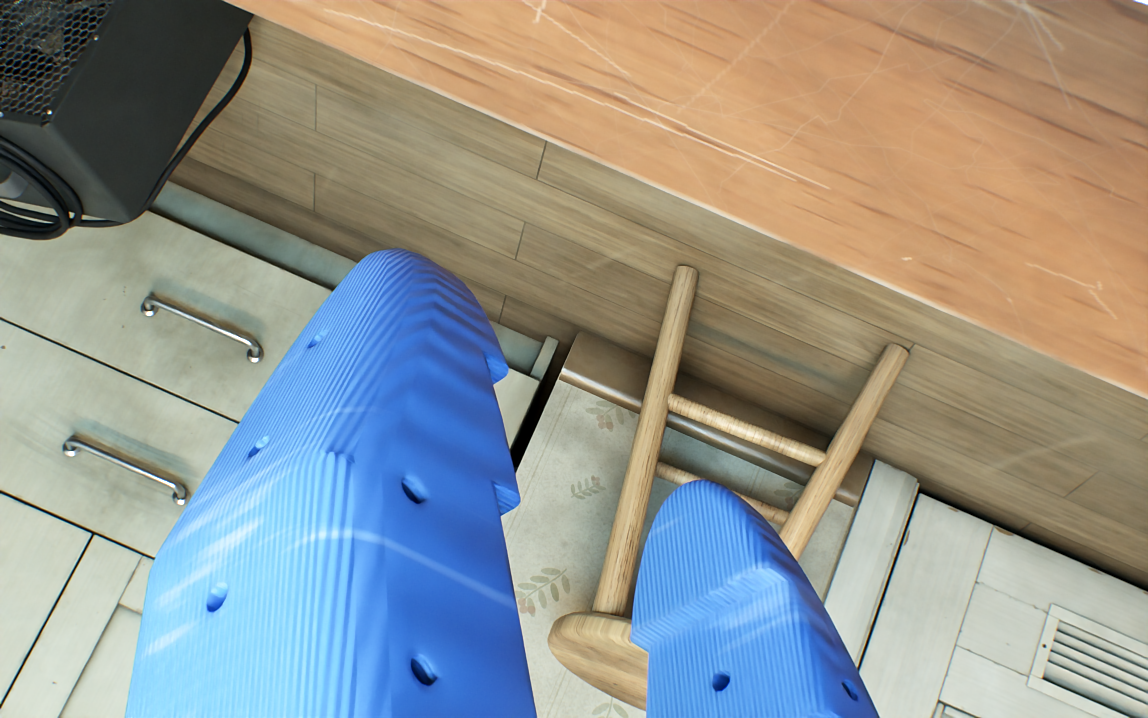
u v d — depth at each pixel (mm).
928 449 2232
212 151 2290
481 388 94
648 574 119
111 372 2259
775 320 2093
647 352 2306
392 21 184
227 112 2177
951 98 158
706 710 112
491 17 176
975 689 2235
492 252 2228
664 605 116
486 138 1985
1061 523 2268
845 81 162
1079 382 1943
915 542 2296
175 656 80
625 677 2022
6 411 2222
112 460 2178
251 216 2419
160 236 2335
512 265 2238
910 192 174
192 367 2275
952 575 2287
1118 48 144
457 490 86
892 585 2271
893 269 188
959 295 187
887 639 2244
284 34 1959
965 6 147
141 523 2193
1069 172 161
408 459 84
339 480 80
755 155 179
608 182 1965
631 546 1969
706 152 182
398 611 77
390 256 101
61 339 2266
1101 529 2238
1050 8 143
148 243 2329
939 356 2015
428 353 92
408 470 84
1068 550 2330
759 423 2312
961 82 156
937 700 2224
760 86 168
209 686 77
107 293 2297
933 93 159
